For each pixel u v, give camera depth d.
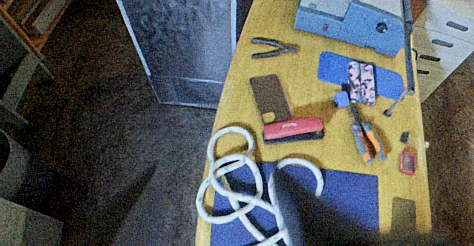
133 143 0.988
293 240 0.101
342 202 0.607
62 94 0.774
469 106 2.357
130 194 0.059
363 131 0.673
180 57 0.838
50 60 0.727
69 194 0.790
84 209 0.828
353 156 0.646
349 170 0.634
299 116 0.589
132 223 0.055
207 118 1.214
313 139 0.591
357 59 0.707
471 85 2.458
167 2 0.589
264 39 0.556
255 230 0.489
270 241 0.490
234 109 0.510
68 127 0.795
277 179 0.102
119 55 0.948
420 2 1.054
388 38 0.692
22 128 0.652
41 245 0.602
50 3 0.617
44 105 0.720
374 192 0.654
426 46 1.337
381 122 0.707
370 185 0.652
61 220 0.759
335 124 0.635
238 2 0.707
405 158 0.715
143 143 1.017
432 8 1.053
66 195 0.781
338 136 0.634
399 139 0.727
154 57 0.788
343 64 0.676
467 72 2.480
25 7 0.551
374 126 0.693
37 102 0.698
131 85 0.988
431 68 1.567
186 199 1.115
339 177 0.614
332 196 0.597
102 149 0.895
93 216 0.851
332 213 0.086
